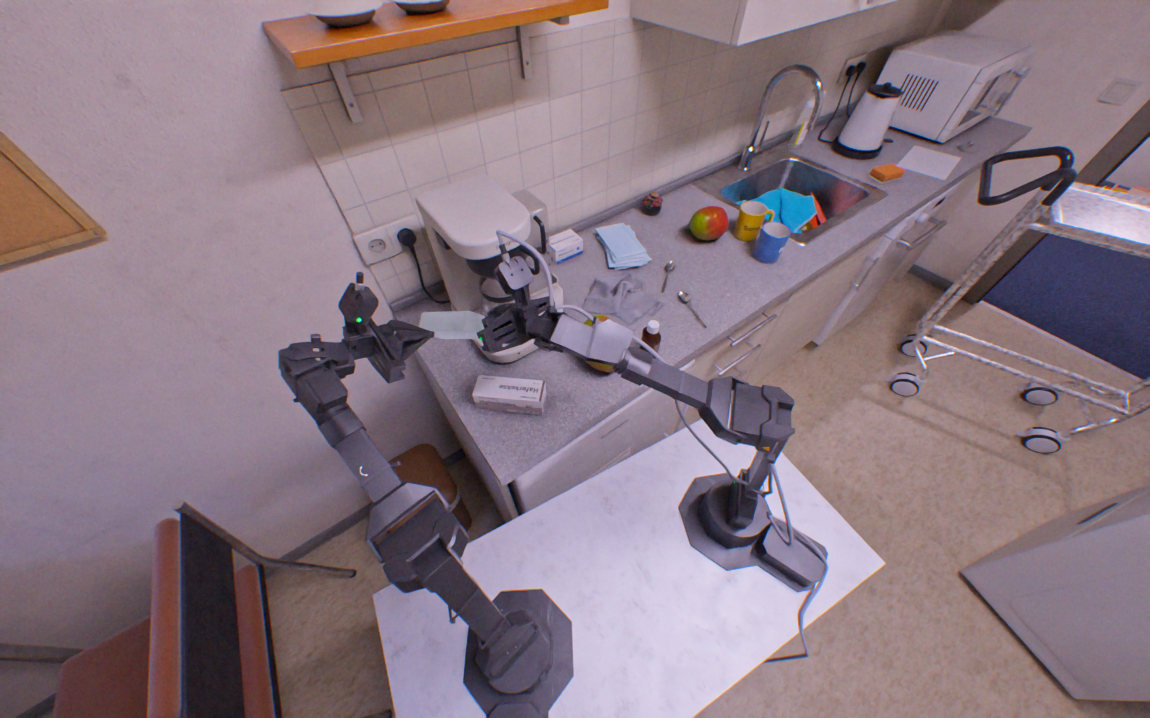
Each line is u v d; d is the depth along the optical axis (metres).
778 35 1.338
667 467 1.009
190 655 0.720
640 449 1.263
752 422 0.592
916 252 2.213
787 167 1.651
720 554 0.873
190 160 0.695
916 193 1.452
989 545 1.540
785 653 1.342
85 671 0.959
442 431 1.607
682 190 1.490
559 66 0.967
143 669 0.959
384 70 0.772
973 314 2.307
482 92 0.901
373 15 0.623
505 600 0.825
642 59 1.090
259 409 1.068
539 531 0.917
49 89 0.566
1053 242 2.717
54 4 0.528
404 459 1.415
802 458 1.774
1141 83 1.583
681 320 1.072
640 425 1.117
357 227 0.922
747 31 0.819
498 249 0.752
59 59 0.556
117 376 0.830
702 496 0.953
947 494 1.665
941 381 2.020
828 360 2.114
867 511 1.627
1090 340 2.172
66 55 0.557
